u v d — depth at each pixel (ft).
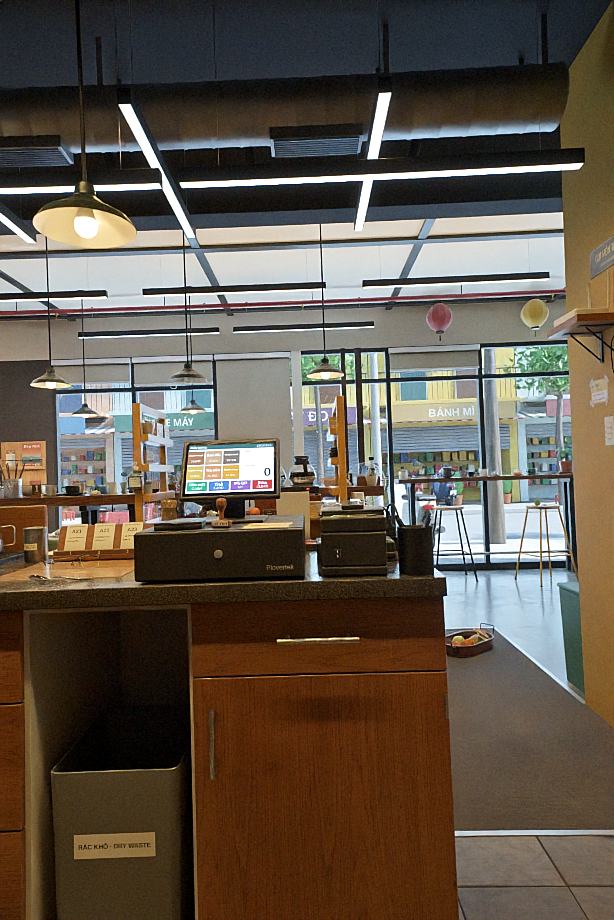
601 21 8.300
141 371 22.136
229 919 4.090
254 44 8.503
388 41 8.218
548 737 8.287
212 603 4.142
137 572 4.133
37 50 8.520
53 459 22.227
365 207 10.023
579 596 9.456
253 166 7.301
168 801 4.219
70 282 18.215
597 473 8.712
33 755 4.244
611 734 8.339
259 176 7.297
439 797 4.083
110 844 4.224
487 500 21.899
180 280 18.320
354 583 4.046
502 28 8.397
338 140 8.491
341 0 7.791
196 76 9.124
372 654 4.114
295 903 4.085
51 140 8.475
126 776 4.224
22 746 4.162
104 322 22.313
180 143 8.641
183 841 4.376
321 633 4.124
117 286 18.709
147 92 8.288
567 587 10.151
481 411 21.979
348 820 4.091
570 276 9.388
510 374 21.995
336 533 4.168
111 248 15.655
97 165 11.566
